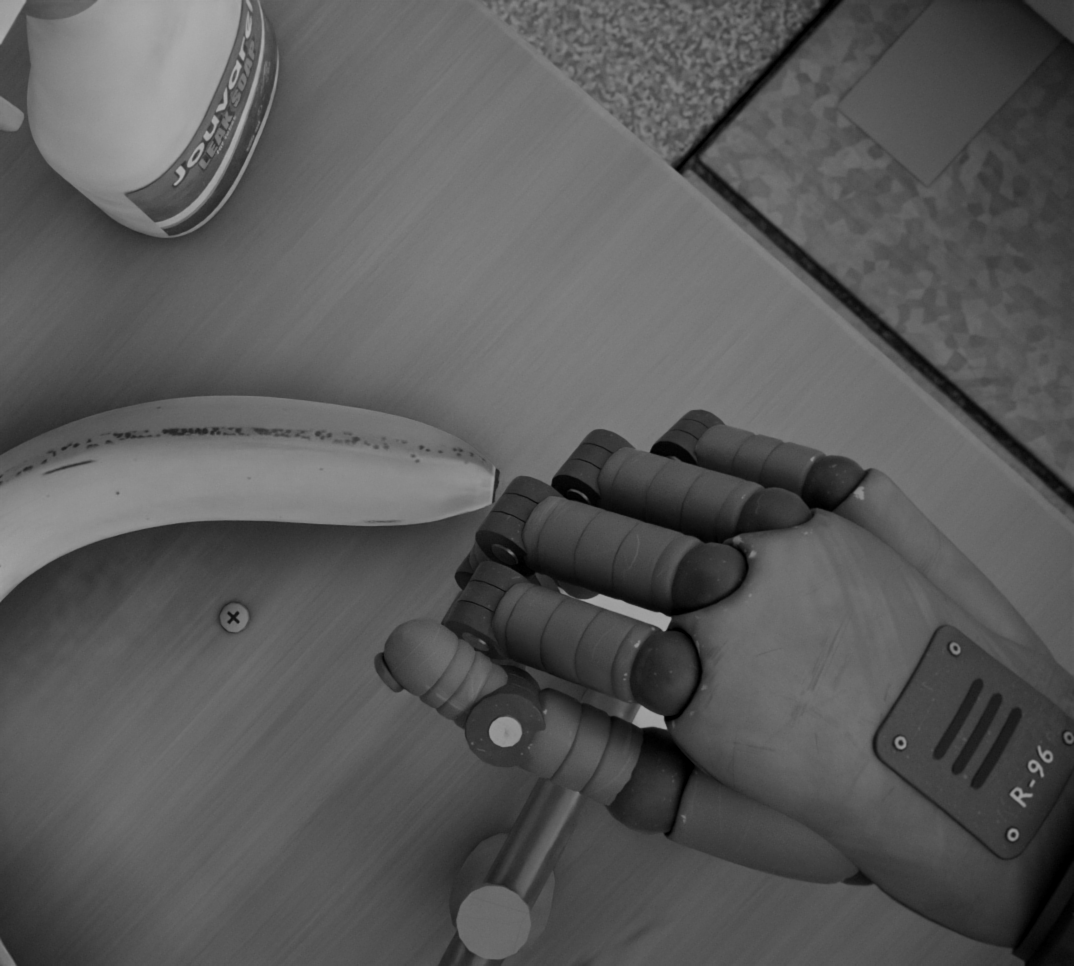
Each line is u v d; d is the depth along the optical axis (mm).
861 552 407
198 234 647
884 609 402
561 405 627
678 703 398
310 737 635
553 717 411
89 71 524
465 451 610
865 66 1460
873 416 613
